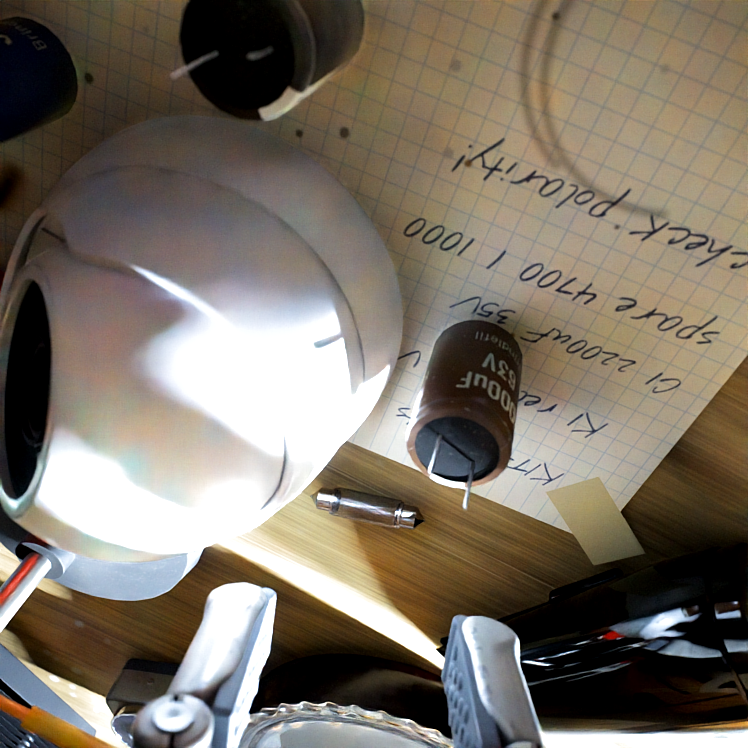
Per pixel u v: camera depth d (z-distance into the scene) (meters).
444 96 0.139
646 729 0.173
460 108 0.140
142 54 0.149
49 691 0.307
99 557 0.133
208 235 0.127
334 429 0.147
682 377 0.161
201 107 0.153
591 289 0.155
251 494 0.133
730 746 0.233
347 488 0.209
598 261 0.151
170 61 0.149
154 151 0.142
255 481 0.132
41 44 0.147
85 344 0.115
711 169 0.135
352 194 0.156
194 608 0.263
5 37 0.140
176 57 0.148
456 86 0.138
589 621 0.184
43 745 0.305
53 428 0.114
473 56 0.134
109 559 0.134
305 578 0.237
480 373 0.148
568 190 0.144
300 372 0.132
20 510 0.125
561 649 0.187
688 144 0.134
